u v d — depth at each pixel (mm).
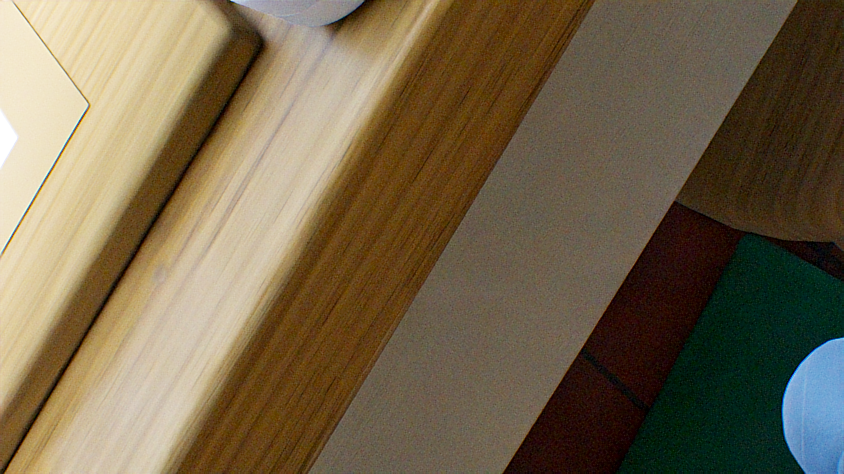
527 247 420
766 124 597
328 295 325
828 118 581
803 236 595
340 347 332
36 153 364
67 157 356
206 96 337
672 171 432
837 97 581
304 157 321
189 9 342
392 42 314
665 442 1252
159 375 332
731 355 1235
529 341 433
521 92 326
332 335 329
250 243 325
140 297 343
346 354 333
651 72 415
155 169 339
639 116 419
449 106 320
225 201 333
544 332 434
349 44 321
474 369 429
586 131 413
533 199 414
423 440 431
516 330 430
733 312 1244
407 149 319
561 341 438
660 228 1345
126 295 346
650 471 1254
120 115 348
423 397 425
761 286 1234
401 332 413
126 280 347
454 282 414
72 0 372
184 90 336
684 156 431
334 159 316
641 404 1311
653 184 430
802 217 580
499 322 426
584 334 441
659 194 433
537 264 424
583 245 428
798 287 1213
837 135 576
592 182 421
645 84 415
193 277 333
